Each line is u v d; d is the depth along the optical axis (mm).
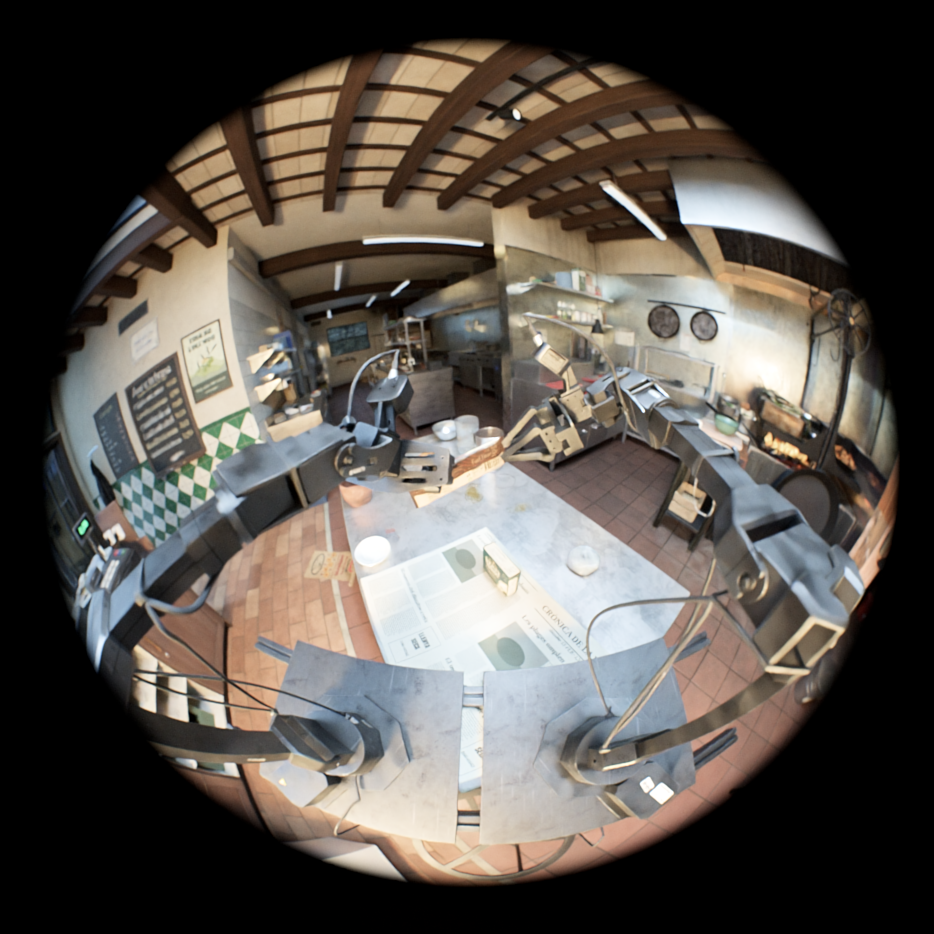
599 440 2627
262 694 616
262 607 1169
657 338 2267
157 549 59
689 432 165
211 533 84
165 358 808
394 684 311
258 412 1715
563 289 2036
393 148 592
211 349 1108
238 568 1432
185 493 1322
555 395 331
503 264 1900
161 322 640
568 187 1128
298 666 306
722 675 483
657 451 2705
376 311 7823
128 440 699
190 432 1218
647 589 464
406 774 150
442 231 2327
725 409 1269
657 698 207
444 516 790
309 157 413
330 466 169
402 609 503
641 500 1960
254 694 590
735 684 372
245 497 110
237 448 1579
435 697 293
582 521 713
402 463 285
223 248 728
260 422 1732
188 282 666
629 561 552
